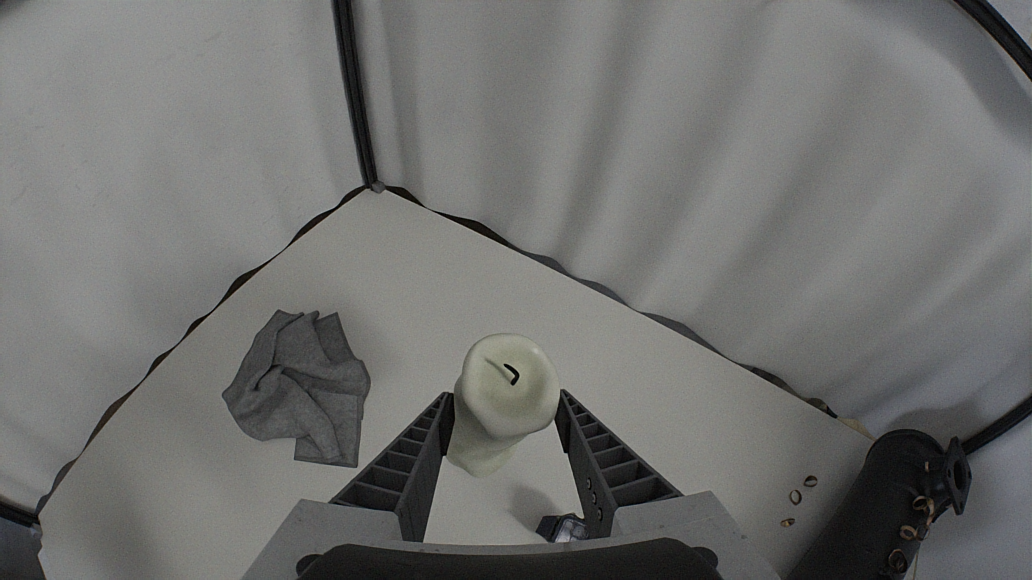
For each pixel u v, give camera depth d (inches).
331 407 15.35
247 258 20.42
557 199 19.40
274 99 17.15
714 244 15.50
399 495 3.19
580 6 11.60
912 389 11.24
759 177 12.22
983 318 6.40
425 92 18.77
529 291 21.13
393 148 24.53
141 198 12.27
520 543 12.47
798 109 9.53
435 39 16.20
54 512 7.92
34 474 7.72
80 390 11.41
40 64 5.07
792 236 12.40
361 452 14.63
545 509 13.45
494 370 5.89
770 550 11.15
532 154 17.89
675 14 9.89
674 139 13.43
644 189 15.87
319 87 19.31
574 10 11.81
